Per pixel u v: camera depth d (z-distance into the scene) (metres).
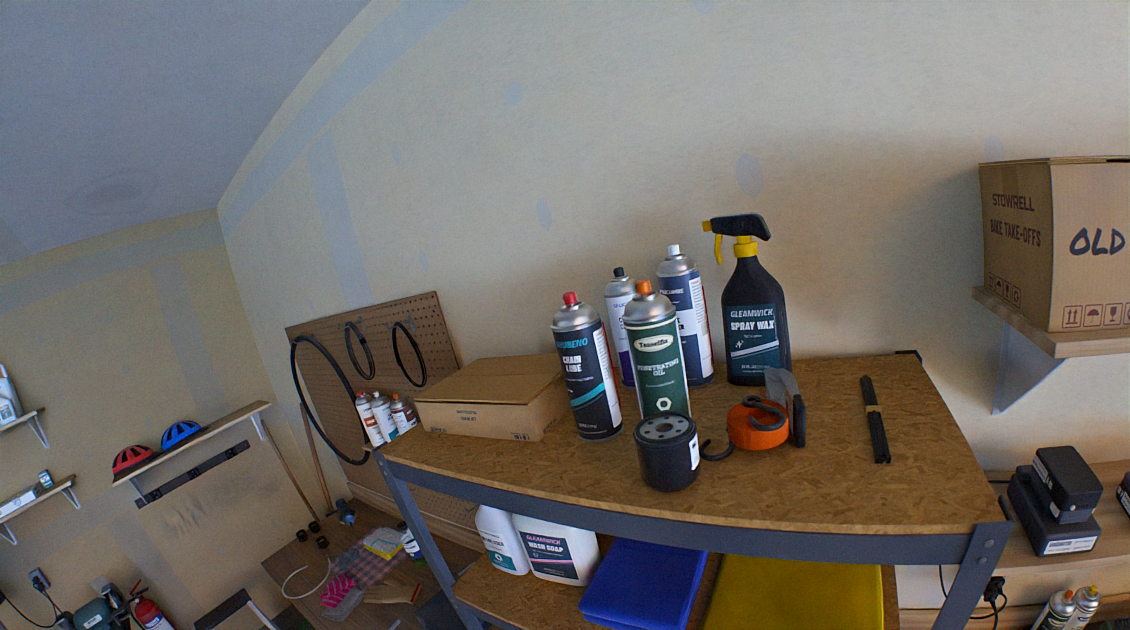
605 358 0.526
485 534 0.783
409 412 1.163
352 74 0.945
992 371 0.443
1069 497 0.261
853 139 0.471
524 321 0.924
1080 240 0.202
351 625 1.114
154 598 1.361
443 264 0.999
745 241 0.526
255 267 1.758
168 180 1.277
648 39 0.570
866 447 0.361
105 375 1.359
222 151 1.307
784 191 0.557
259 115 1.182
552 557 0.715
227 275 1.992
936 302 0.475
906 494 0.279
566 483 0.470
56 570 0.937
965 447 0.291
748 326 0.547
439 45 0.774
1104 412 0.316
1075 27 0.193
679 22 0.533
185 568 1.565
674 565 0.652
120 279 1.441
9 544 0.752
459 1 0.706
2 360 0.870
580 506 0.440
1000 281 0.355
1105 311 0.197
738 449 0.440
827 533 0.292
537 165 0.767
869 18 0.384
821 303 0.583
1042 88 0.269
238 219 1.727
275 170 1.344
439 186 0.918
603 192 0.719
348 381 1.471
